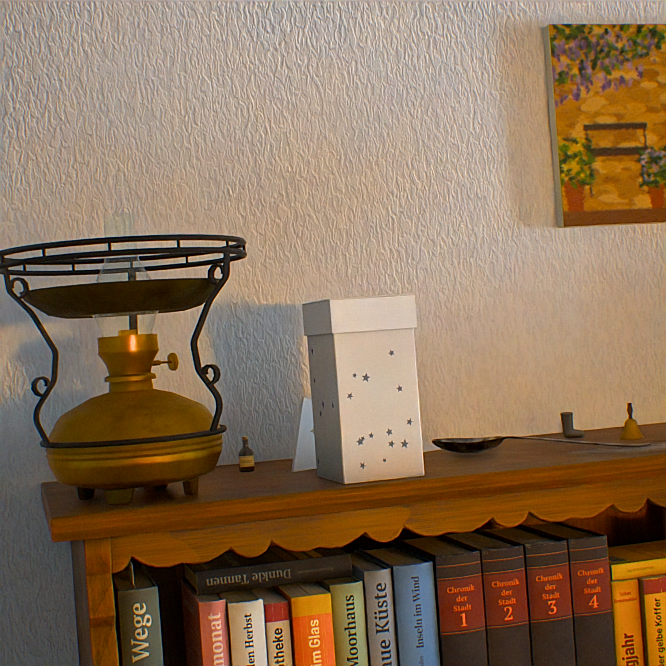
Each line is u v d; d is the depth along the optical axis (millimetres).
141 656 1227
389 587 1296
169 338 1539
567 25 1663
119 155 1530
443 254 1633
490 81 1656
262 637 1255
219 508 1187
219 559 1345
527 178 1666
